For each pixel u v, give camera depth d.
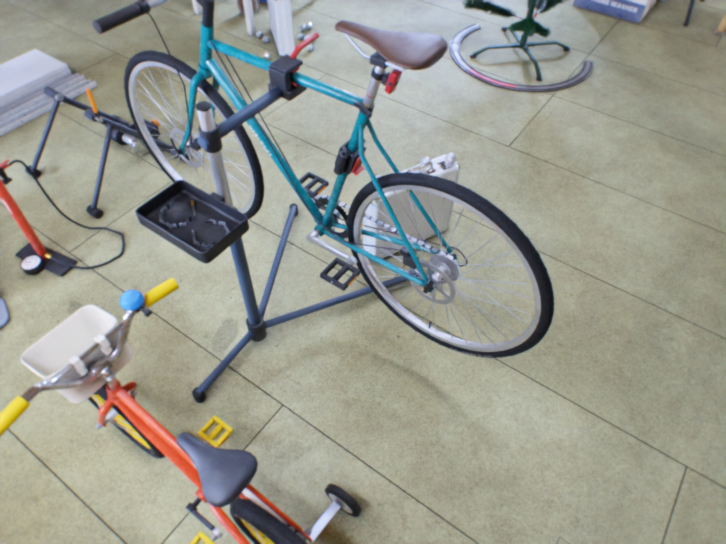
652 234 2.419
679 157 2.781
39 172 2.594
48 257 2.223
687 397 1.902
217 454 1.171
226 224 1.434
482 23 3.703
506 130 2.909
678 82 3.250
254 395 1.881
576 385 1.926
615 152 2.799
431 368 1.961
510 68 3.325
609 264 2.299
